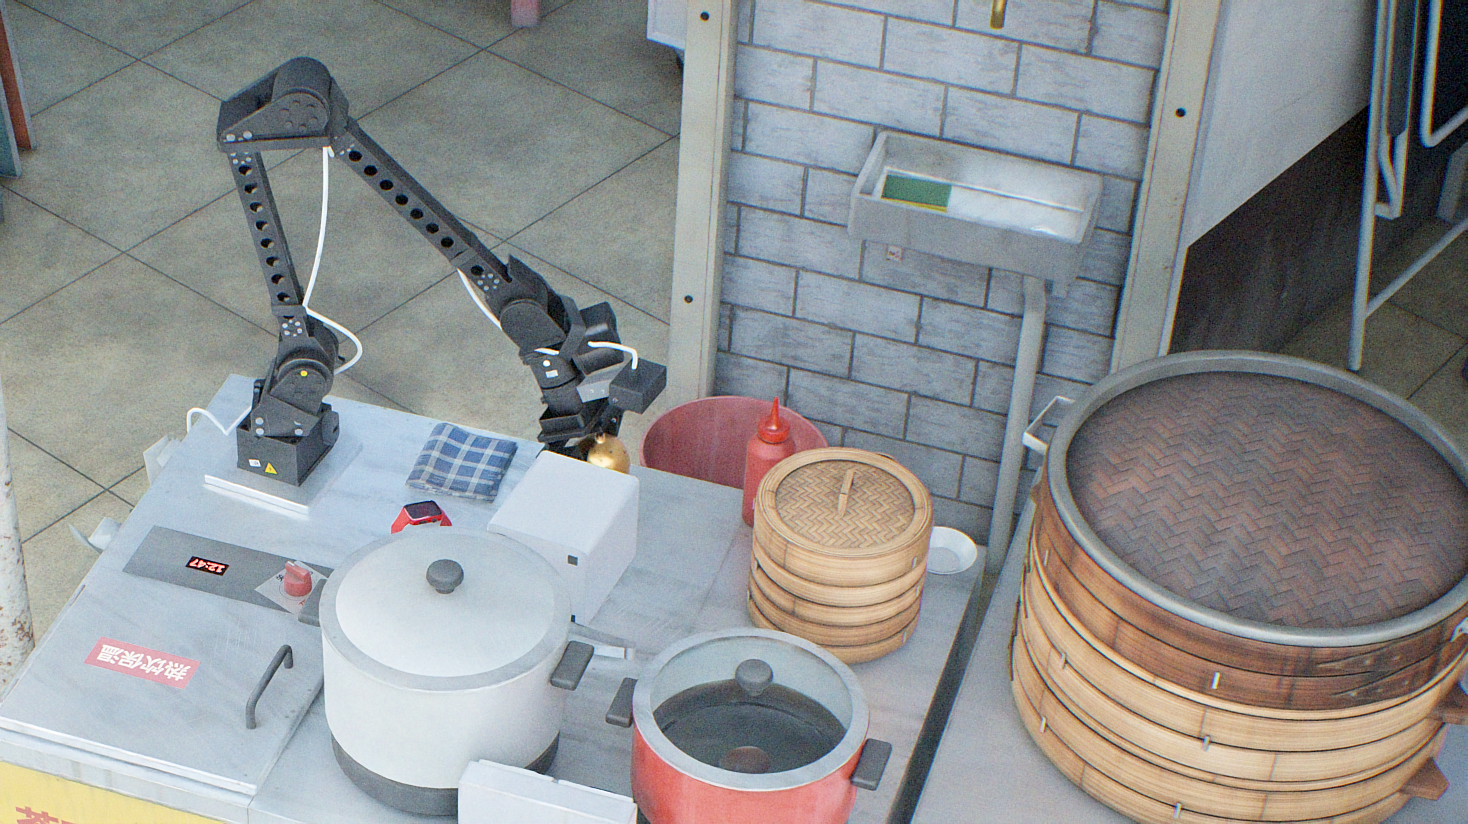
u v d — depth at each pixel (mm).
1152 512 3120
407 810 3258
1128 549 3089
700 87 4289
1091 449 3216
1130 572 3039
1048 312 4375
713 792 3058
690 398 4695
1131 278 4212
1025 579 3304
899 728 3350
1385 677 3002
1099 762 3206
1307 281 5073
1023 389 4435
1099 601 3090
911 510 3367
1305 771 3088
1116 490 3155
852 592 3335
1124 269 4269
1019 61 4105
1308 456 3172
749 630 3213
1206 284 4714
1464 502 3140
